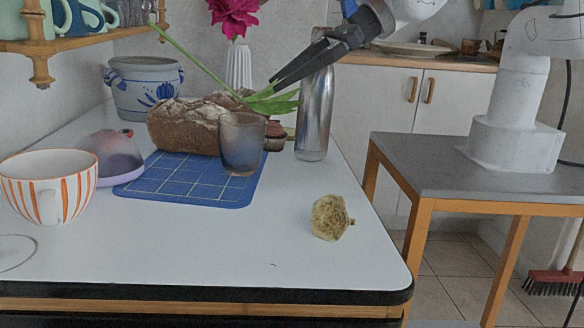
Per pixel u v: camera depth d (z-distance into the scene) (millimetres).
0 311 455
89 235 505
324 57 599
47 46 479
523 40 679
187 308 468
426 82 1775
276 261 482
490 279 1797
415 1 568
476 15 2256
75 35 591
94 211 562
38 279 421
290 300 441
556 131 723
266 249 504
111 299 430
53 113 882
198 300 435
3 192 479
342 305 478
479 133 749
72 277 428
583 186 684
